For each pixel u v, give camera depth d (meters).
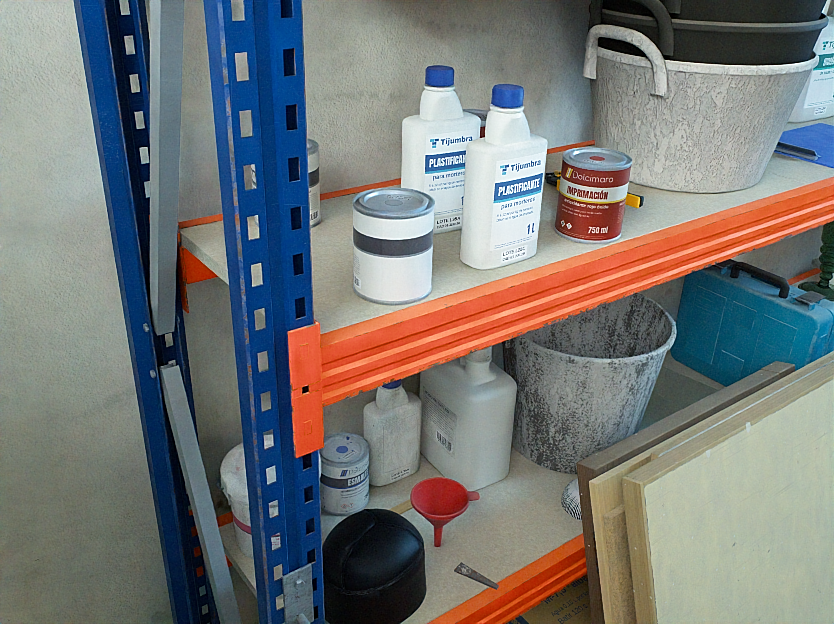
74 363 1.273
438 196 1.153
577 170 1.131
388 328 0.929
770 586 1.395
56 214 1.166
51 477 1.327
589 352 1.783
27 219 1.145
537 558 1.400
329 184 1.431
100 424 1.343
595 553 1.390
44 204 1.151
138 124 1.187
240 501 1.313
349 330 0.914
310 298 0.838
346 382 0.928
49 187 1.146
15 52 1.054
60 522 1.371
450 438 1.525
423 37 1.429
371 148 1.456
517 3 1.528
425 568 1.370
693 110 1.293
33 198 1.139
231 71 0.691
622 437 1.576
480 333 1.037
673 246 1.223
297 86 0.734
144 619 1.568
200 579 1.505
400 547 1.244
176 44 0.880
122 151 1.057
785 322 1.736
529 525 1.473
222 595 1.288
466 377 1.491
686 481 1.223
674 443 1.324
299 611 1.016
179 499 1.395
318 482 0.953
